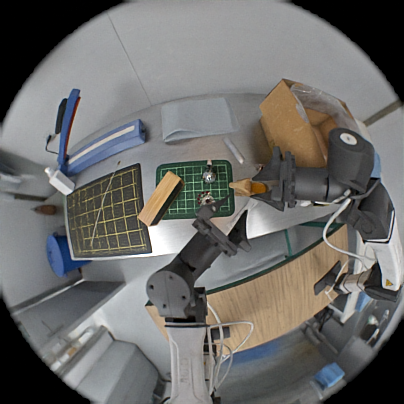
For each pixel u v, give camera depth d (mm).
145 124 416
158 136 413
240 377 659
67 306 505
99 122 421
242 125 416
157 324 406
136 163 406
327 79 251
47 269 641
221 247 205
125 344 1060
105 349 839
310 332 1051
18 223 356
